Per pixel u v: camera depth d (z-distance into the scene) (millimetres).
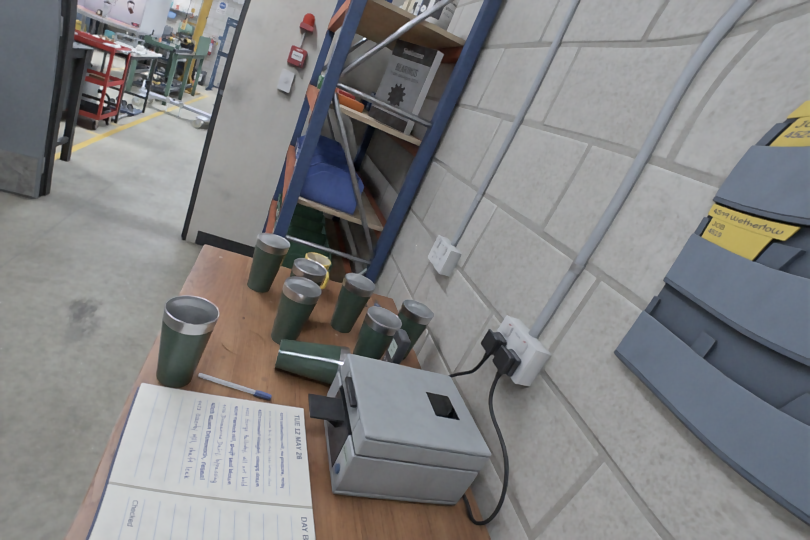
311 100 1725
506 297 914
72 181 2963
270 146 2672
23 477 1154
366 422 659
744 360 446
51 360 1553
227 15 10019
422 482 708
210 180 2710
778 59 528
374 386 747
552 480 664
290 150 2383
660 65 680
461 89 1447
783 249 441
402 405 732
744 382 441
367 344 971
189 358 729
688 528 459
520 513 704
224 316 1001
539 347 756
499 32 1332
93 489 532
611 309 657
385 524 673
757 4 578
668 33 680
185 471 600
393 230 1638
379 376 780
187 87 7808
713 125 564
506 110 1153
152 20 7022
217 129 2584
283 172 2603
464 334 1023
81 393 1489
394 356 887
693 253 531
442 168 1449
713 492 447
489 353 813
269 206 2838
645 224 639
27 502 1108
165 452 614
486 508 783
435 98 1736
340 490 683
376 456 659
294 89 2550
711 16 622
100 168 3371
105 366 1652
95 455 1304
